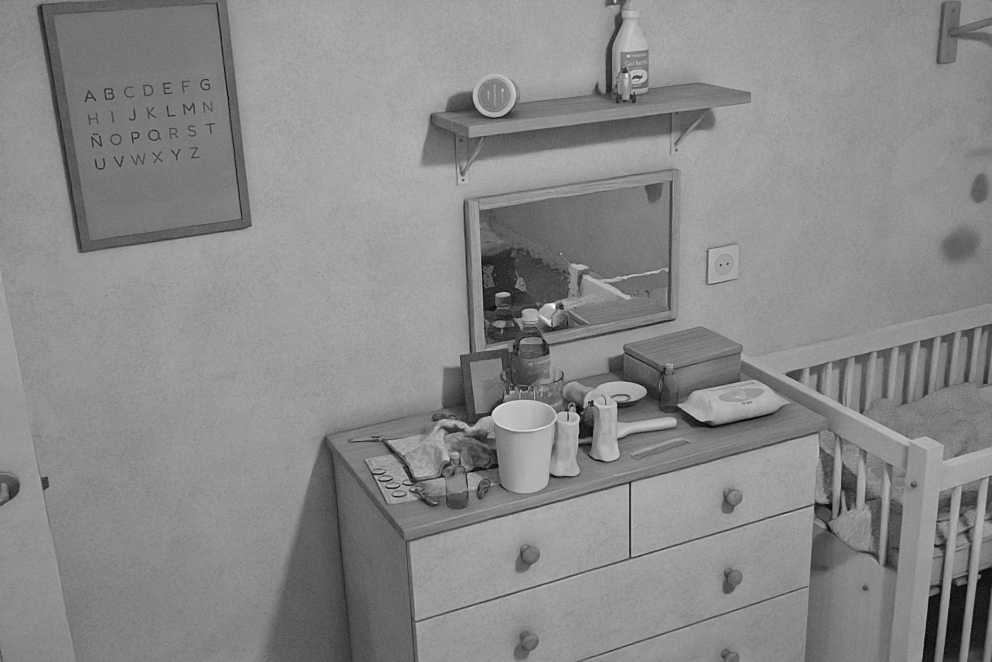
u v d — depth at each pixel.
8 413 1.824
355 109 2.184
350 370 2.340
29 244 2.008
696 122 2.420
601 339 2.580
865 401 2.989
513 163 2.358
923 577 2.213
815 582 2.526
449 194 2.318
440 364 2.425
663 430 2.301
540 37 2.301
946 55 2.744
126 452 2.192
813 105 2.638
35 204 1.993
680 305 2.645
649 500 2.198
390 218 2.280
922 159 2.826
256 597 2.403
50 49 1.918
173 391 2.196
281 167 2.157
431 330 2.392
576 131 2.398
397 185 2.265
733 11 2.474
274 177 2.157
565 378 2.570
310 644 2.492
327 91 2.151
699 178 2.564
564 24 2.315
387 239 2.290
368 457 2.238
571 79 2.358
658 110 2.256
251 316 2.218
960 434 2.656
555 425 2.108
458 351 2.434
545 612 2.171
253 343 2.236
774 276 2.737
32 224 2.001
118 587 2.266
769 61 2.551
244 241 2.169
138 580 2.280
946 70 2.775
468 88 2.268
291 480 2.357
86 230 2.029
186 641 2.364
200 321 2.178
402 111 2.225
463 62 2.248
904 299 2.941
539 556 2.086
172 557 2.296
